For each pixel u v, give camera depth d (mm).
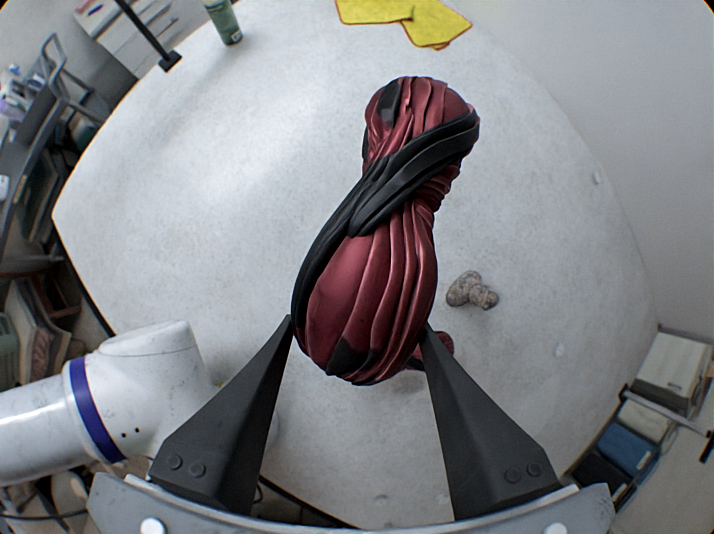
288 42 482
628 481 804
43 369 859
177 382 279
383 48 500
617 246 583
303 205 510
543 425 592
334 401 537
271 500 1405
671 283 499
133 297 489
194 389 300
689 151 235
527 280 556
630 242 589
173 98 468
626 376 625
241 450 59
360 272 102
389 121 110
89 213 464
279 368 105
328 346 108
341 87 501
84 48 586
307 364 528
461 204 534
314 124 502
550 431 598
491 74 523
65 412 160
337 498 554
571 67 408
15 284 711
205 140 485
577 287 572
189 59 463
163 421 252
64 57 278
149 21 584
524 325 562
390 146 108
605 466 1090
